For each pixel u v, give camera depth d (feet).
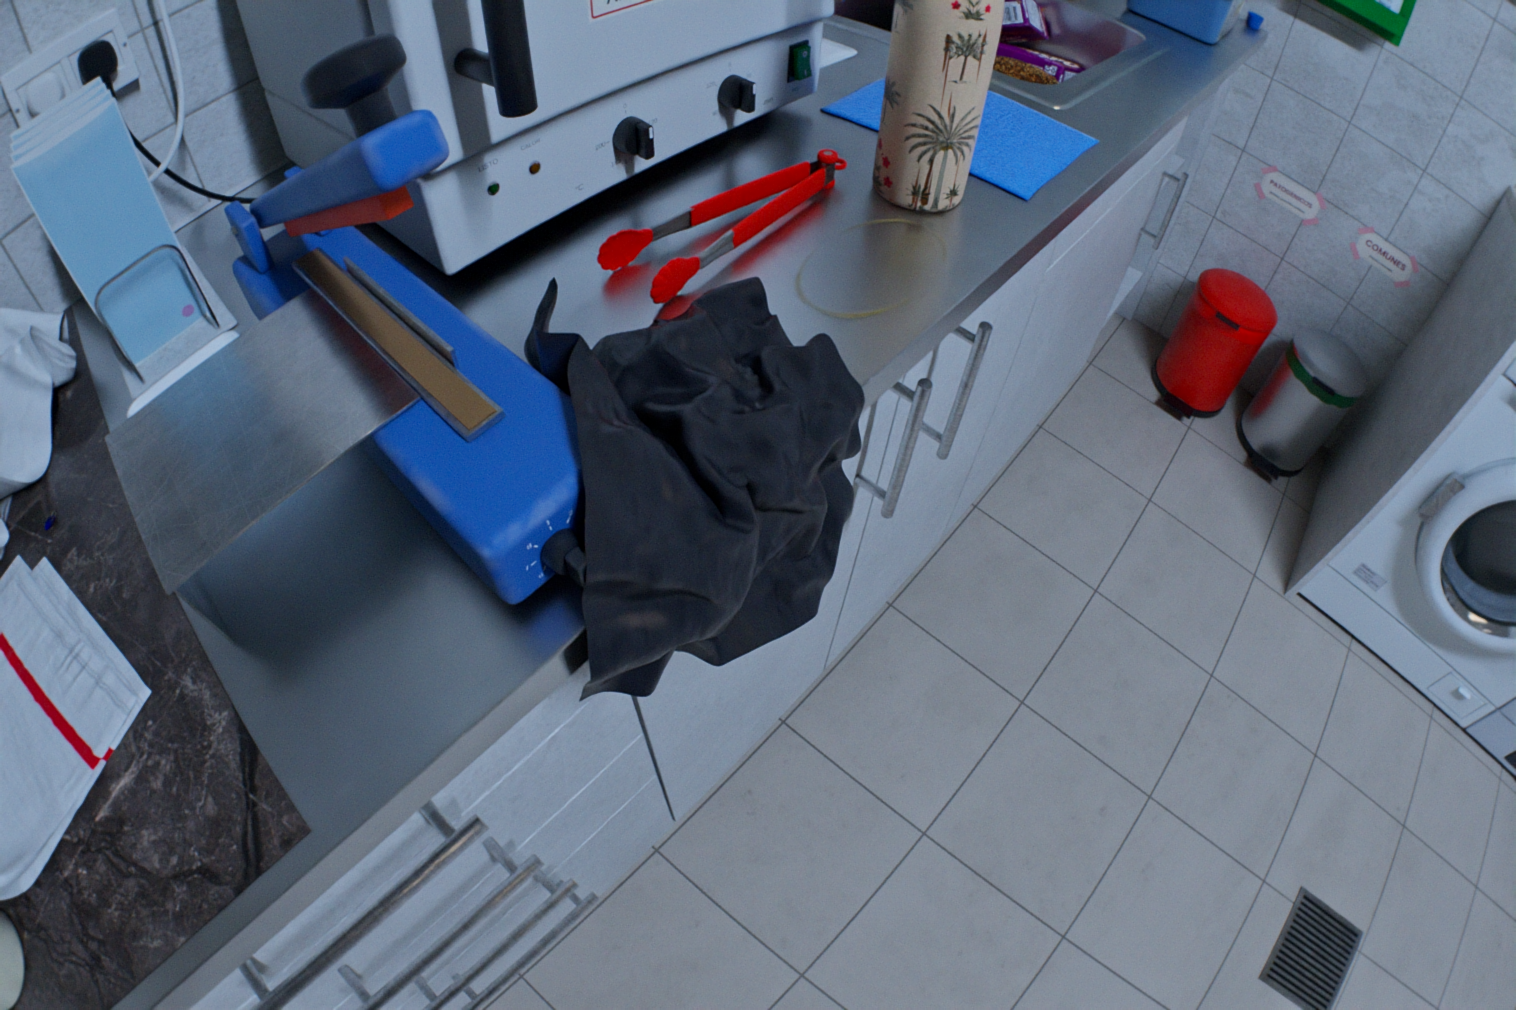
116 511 1.216
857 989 3.163
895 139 1.688
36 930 0.715
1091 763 3.854
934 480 3.096
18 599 1.060
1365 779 3.637
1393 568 3.712
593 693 1.296
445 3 1.082
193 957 0.762
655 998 3.123
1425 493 3.295
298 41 1.352
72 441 1.327
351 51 0.620
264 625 1.098
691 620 1.162
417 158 0.700
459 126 1.280
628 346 1.345
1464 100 2.914
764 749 3.929
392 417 1.094
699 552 1.099
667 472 1.124
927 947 3.284
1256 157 4.436
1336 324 4.696
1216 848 3.493
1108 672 4.190
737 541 1.124
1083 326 4.063
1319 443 4.800
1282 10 3.561
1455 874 3.122
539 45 1.292
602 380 1.147
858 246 1.710
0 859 0.750
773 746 3.940
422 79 1.152
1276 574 4.596
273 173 2.002
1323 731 3.870
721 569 1.141
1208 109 4.385
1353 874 3.272
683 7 1.490
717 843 3.617
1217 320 4.794
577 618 1.135
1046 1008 3.047
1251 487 5.064
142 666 1.027
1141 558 4.676
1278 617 4.389
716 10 1.566
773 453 1.238
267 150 1.953
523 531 1.009
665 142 1.795
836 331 1.527
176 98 1.594
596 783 2.024
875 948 3.289
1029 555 4.683
